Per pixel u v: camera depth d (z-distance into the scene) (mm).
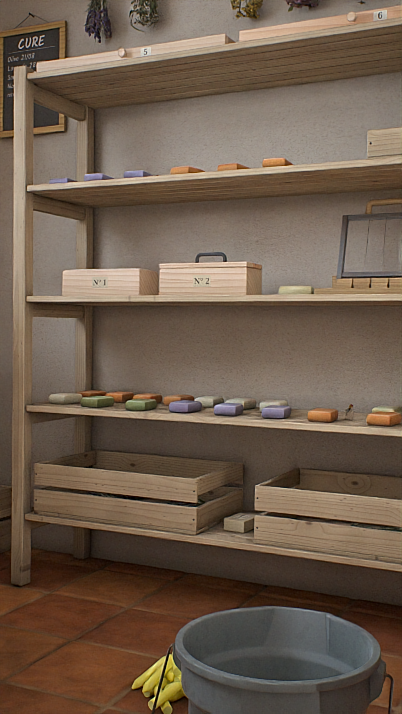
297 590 2291
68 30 2601
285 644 1365
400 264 2169
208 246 2409
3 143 2724
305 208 2278
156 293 2302
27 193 2268
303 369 2291
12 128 2690
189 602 2178
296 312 2296
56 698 1610
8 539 2659
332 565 2270
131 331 2529
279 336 2319
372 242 2200
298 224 2288
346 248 2231
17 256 2274
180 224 2447
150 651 1846
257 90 2334
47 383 2671
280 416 2014
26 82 2253
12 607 2130
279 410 2015
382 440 2202
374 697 1159
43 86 2315
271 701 1088
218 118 2388
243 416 2067
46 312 2373
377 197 2191
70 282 2313
